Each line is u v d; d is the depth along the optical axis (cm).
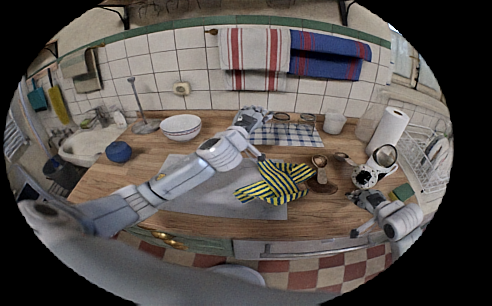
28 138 85.1
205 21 51.4
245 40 49.5
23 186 73.2
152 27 53.3
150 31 54.8
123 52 62.2
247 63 56.1
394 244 14.9
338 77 59.1
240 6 45.6
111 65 67.2
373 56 50.1
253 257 79.3
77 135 87.0
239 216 42.1
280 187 47.5
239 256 79.0
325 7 39.0
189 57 64.0
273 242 47.4
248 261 97.1
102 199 21.6
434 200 33.0
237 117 38.6
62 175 95.1
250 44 50.4
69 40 52.9
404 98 57.9
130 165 58.8
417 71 65.4
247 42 50.0
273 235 37.0
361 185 45.1
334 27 45.3
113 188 49.7
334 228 36.4
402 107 63.8
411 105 61.0
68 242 5.4
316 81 65.3
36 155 99.4
